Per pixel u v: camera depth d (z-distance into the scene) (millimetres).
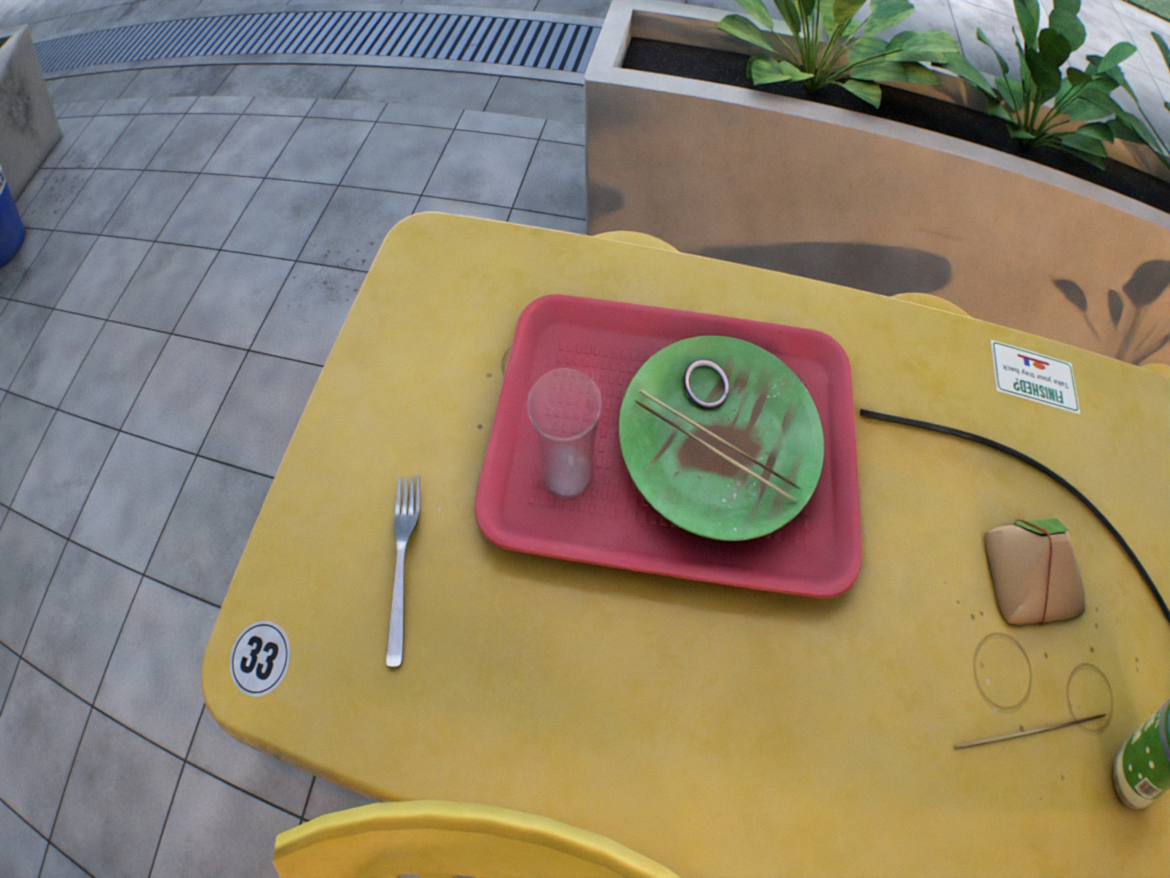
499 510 811
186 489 1759
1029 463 830
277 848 584
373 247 2190
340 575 781
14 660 1493
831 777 662
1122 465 828
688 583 771
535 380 904
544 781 670
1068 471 827
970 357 922
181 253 2225
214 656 730
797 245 1863
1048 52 1484
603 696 712
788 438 843
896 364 917
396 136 2481
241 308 2080
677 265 1010
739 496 808
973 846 615
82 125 2742
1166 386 895
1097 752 646
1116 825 602
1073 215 1563
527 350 917
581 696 712
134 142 2607
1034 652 711
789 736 685
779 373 875
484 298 985
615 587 771
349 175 2379
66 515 1718
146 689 1484
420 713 704
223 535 1691
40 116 2546
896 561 776
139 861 1282
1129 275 1602
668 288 988
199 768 1400
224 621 751
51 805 1317
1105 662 696
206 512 1725
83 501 1741
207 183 2412
